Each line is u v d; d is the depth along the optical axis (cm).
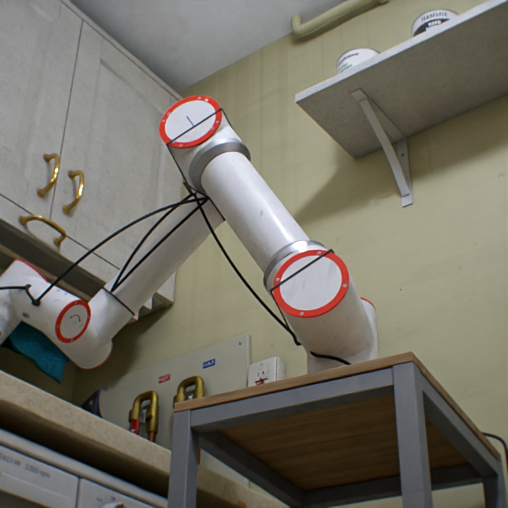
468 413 168.8
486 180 190.4
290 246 147.5
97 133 228.0
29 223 197.6
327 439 148.8
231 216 158.1
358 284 198.0
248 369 200.6
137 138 240.1
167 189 243.2
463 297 180.8
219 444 145.4
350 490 163.7
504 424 163.6
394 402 137.3
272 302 210.6
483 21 180.9
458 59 189.2
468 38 184.6
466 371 172.9
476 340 174.7
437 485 157.2
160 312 232.0
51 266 216.4
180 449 137.3
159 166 245.1
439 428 137.9
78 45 233.0
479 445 146.8
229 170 161.3
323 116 203.7
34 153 206.6
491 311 175.6
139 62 252.1
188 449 136.8
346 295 140.2
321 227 212.3
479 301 178.2
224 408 137.4
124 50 248.2
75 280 221.3
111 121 233.5
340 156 219.2
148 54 260.1
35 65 217.3
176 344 223.2
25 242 208.5
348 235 206.2
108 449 148.4
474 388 170.4
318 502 165.4
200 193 176.7
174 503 133.1
